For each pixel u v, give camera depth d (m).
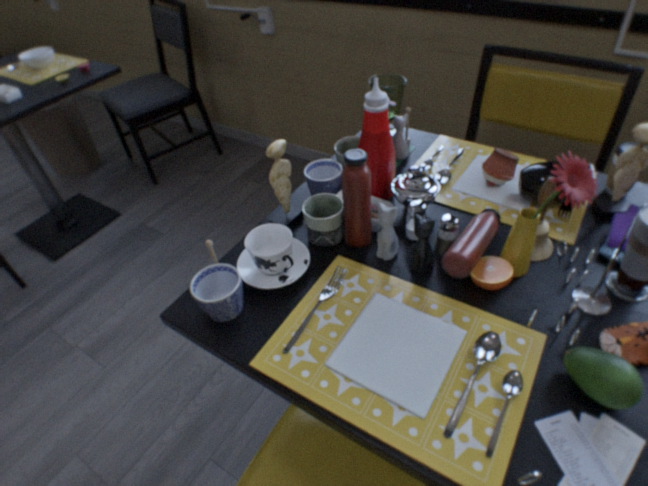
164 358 1.550
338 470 0.796
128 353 1.577
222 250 1.959
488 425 0.553
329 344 0.666
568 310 0.682
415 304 0.711
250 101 2.464
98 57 3.063
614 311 0.673
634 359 0.595
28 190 2.484
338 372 0.628
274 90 2.307
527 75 1.248
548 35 1.436
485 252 0.793
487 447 0.531
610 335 0.625
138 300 1.770
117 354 1.577
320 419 0.600
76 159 2.484
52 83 1.665
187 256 1.947
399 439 0.550
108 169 2.583
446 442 0.542
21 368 1.560
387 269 0.781
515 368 0.610
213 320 0.725
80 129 2.426
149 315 1.706
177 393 1.442
